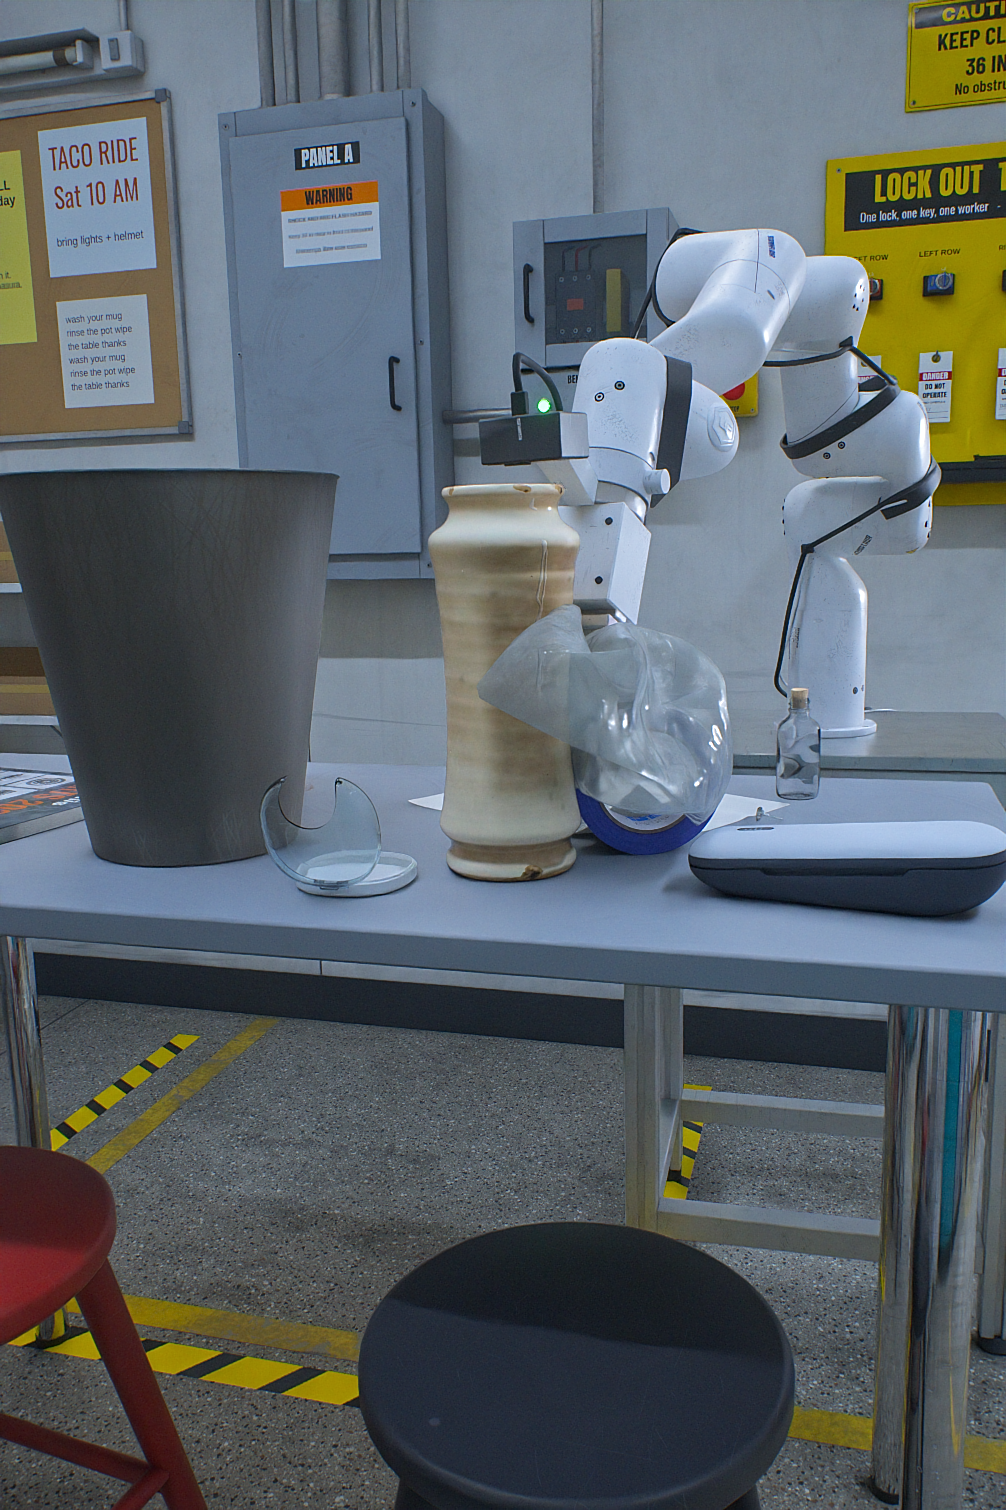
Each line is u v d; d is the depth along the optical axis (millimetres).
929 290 1917
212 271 2274
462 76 2088
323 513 950
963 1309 760
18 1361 1472
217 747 905
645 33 1997
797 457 1403
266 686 921
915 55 1895
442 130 2101
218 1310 1560
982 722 1560
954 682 2050
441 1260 900
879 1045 2193
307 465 2140
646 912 783
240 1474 1285
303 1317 1543
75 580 861
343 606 2325
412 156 2008
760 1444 715
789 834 794
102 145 2275
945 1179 743
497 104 2081
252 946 788
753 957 699
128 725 888
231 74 2197
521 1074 2228
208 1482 1275
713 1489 687
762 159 1984
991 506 1985
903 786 1148
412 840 985
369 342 2070
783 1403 746
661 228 1913
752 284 1097
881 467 1369
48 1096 2183
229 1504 1245
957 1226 747
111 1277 1009
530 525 815
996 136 1888
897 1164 1161
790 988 696
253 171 2071
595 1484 684
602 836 918
